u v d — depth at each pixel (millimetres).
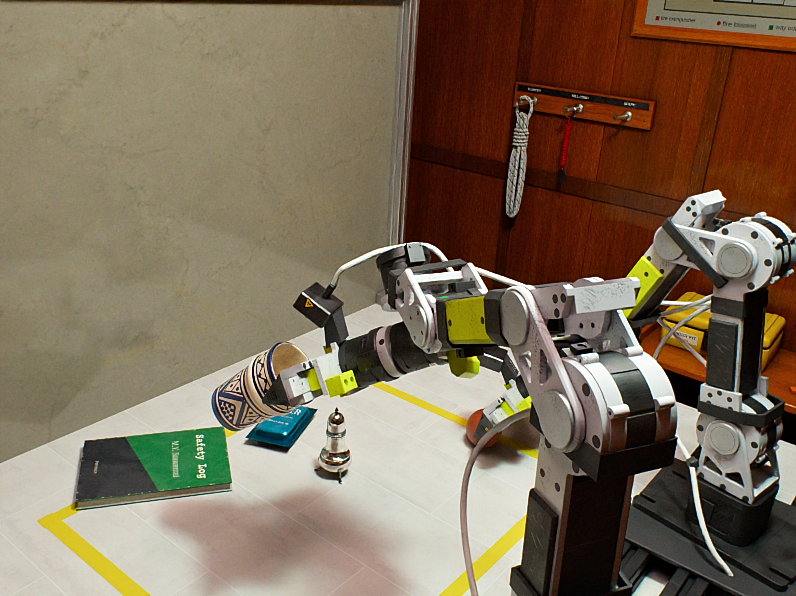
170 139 1207
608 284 538
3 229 1040
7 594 905
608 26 1830
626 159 1891
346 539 1026
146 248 1230
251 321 1464
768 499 966
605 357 538
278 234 1454
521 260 2165
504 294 583
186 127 1223
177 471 1115
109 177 1142
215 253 1345
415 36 1556
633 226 1926
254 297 1452
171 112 1194
